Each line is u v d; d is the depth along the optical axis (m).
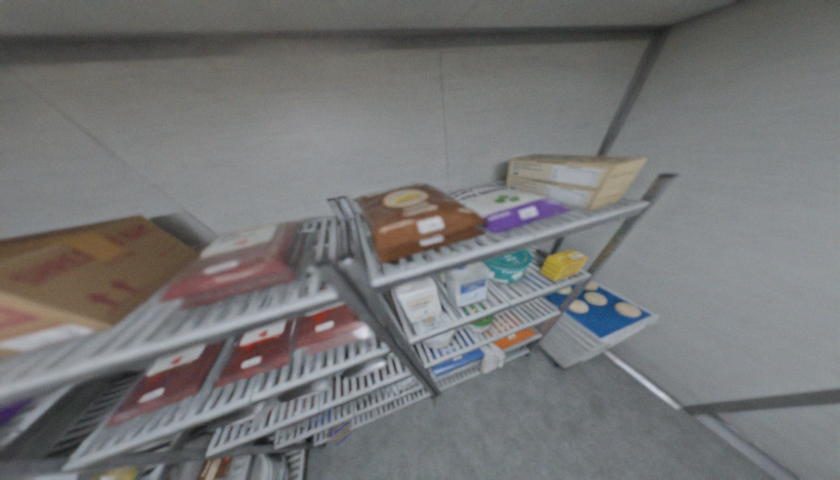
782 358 0.723
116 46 0.364
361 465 1.063
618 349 1.332
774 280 0.671
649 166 0.835
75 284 0.294
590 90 0.733
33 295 0.256
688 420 1.063
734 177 0.660
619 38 0.645
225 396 0.486
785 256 0.635
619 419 1.099
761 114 0.577
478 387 1.316
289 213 0.667
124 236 0.377
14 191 0.438
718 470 0.910
